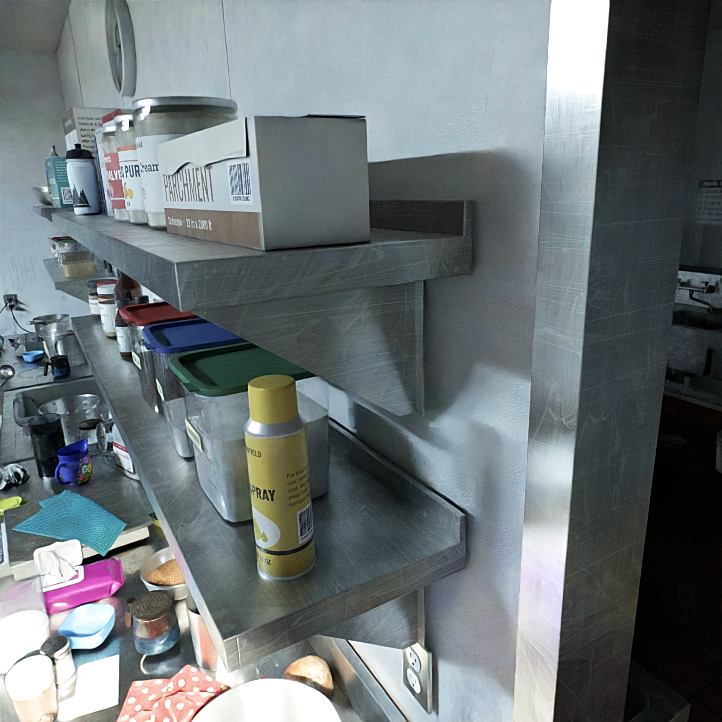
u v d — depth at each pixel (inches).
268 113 39.50
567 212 19.40
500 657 27.18
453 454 27.62
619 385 21.42
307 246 20.52
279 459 23.29
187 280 17.91
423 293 26.72
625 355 21.18
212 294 18.41
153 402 43.68
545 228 20.33
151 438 39.81
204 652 44.74
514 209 21.52
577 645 24.17
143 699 42.80
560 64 18.63
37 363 130.83
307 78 33.77
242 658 22.30
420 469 30.45
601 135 17.93
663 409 182.72
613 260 19.60
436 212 24.23
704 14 19.03
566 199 19.34
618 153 18.50
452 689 31.53
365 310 25.99
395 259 21.59
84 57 108.75
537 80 19.59
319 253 19.96
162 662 46.27
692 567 110.42
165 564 56.58
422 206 24.99
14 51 145.95
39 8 115.15
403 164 27.06
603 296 19.77
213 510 30.56
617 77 17.70
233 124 19.81
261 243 19.78
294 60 34.80
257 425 23.26
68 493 67.15
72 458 72.86
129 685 44.21
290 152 19.39
